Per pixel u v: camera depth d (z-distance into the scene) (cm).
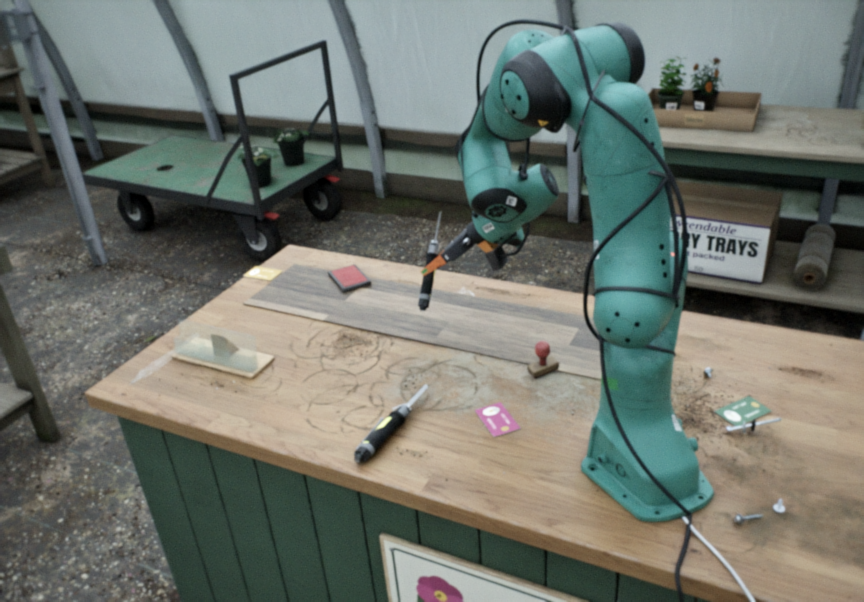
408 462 136.4
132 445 171.0
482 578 137.1
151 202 498.1
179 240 444.1
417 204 464.3
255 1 428.4
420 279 194.3
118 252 435.4
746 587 109.3
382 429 140.2
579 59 103.0
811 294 309.1
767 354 156.9
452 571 139.9
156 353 172.7
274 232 402.0
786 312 336.1
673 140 298.1
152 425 155.8
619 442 124.3
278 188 404.4
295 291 192.4
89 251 415.8
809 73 335.3
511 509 125.1
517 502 126.3
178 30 467.2
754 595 108.2
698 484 123.9
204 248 432.6
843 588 108.1
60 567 239.1
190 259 421.5
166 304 379.7
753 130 301.7
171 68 498.1
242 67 471.6
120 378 165.1
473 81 409.8
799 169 284.6
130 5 470.9
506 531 124.2
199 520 173.7
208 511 170.1
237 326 180.5
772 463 130.1
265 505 159.5
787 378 149.7
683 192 339.6
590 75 106.2
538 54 105.4
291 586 169.7
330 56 437.1
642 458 121.7
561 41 107.2
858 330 320.7
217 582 183.9
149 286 397.4
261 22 439.0
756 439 135.5
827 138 288.7
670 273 109.5
